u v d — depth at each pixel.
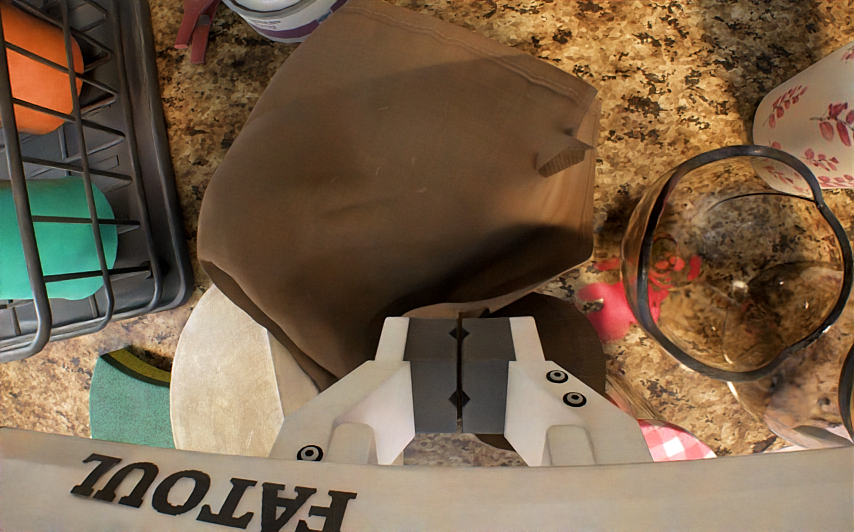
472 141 0.162
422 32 0.168
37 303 0.192
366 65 0.172
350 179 0.167
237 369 0.176
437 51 0.166
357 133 0.171
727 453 0.292
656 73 0.281
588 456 0.059
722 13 0.273
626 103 0.284
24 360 0.341
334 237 0.172
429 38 0.167
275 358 0.171
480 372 0.083
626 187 0.288
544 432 0.075
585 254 0.248
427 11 0.292
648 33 0.280
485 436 0.093
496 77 0.162
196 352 0.185
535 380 0.076
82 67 0.288
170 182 0.307
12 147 0.189
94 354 0.333
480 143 0.162
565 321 0.178
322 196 0.165
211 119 0.311
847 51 0.191
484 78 0.162
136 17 0.308
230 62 0.307
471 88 0.162
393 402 0.080
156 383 0.301
